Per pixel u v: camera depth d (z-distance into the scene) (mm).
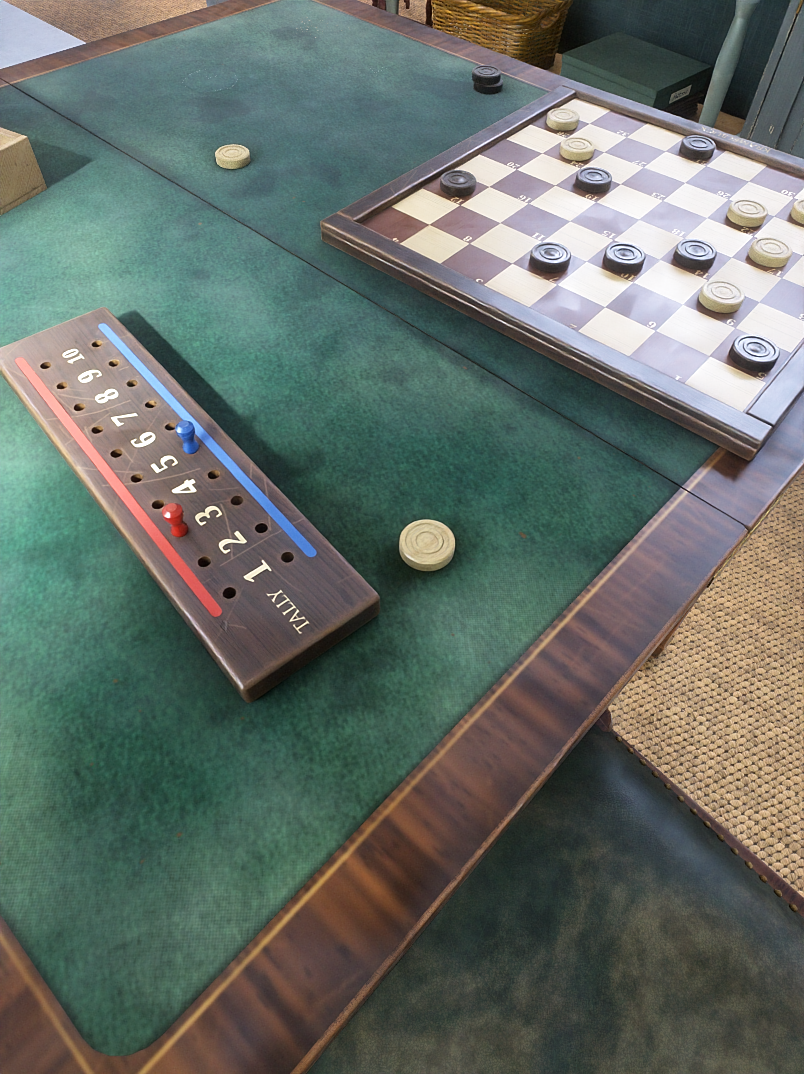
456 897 530
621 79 1797
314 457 430
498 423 450
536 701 340
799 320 503
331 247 563
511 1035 474
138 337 493
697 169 630
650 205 591
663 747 1077
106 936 278
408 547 382
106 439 411
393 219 570
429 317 513
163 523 376
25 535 391
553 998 488
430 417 452
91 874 291
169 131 673
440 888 291
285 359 482
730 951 506
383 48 802
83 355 454
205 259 550
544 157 636
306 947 277
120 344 460
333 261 552
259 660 330
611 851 541
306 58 781
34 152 643
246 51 788
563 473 426
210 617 343
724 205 594
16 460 423
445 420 451
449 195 594
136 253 552
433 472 424
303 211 594
